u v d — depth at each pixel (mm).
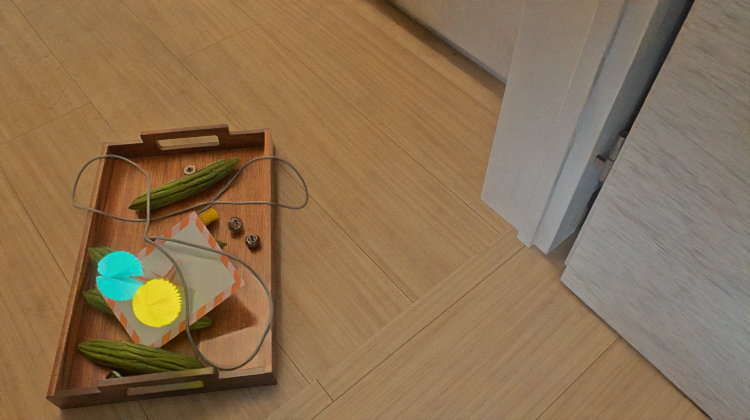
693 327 703
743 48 485
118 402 782
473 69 1186
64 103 1130
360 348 829
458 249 928
